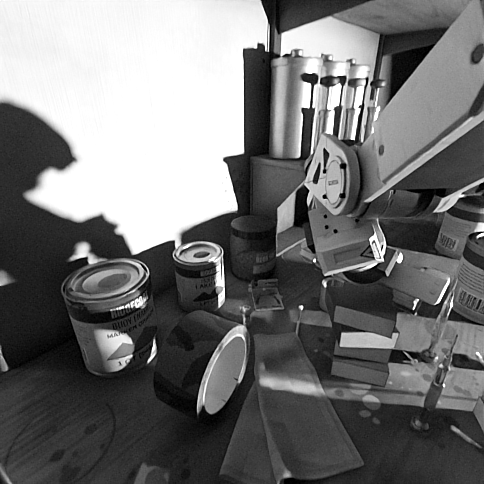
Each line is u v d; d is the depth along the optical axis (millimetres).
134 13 411
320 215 277
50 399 382
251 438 330
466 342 465
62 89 376
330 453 321
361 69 701
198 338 321
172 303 557
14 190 370
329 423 350
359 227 256
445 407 369
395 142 157
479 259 478
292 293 582
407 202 205
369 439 335
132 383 403
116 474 306
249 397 377
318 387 392
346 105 736
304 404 367
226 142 605
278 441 318
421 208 210
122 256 507
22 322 421
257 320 513
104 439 337
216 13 504
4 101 339
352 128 662
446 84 121
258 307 544
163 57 459
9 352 420
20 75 343
